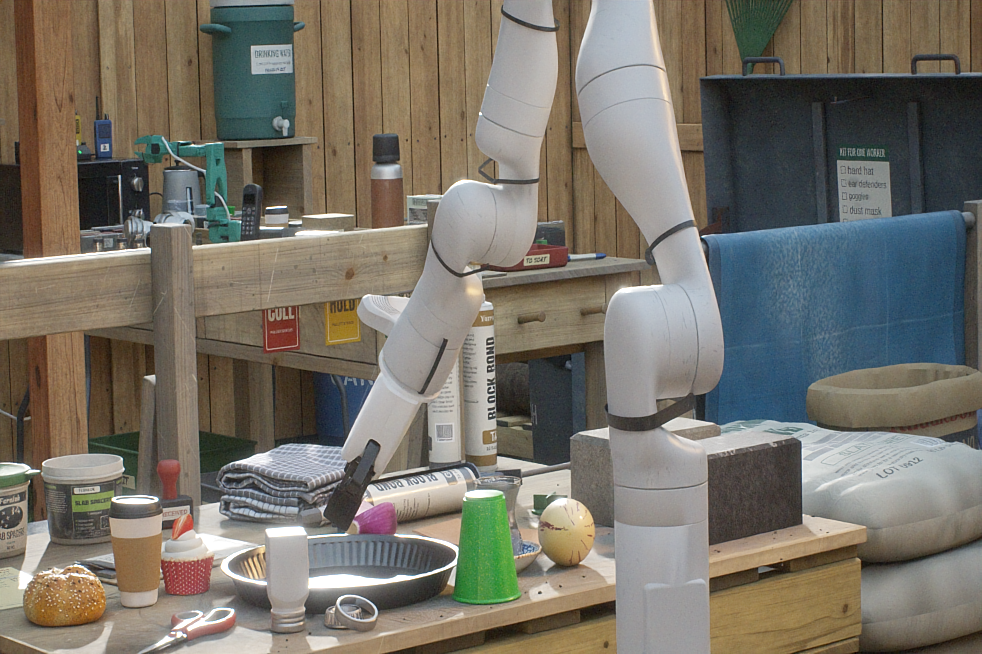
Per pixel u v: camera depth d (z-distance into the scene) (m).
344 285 3.809
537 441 7.880
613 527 3.268
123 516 2.868
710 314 2.293
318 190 9.300
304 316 5.838
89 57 8.640
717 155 7.846
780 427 3.892
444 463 3.667
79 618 2.805
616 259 6.023
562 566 3.041
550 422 7.805
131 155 8.750
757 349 4.349
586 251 10.077
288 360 5.909
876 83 7.307
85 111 8.642
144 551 2.876
